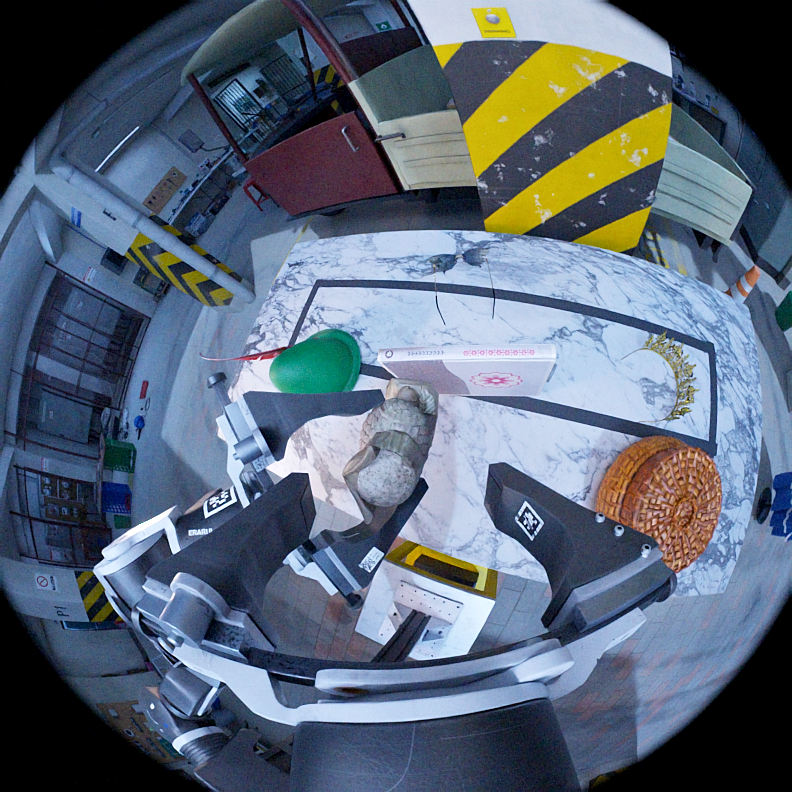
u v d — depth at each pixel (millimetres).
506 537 439
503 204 566
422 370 421
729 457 264
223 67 1778
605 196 396
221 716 915
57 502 2268
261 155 909
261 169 1009
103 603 797
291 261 891
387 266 708
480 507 473
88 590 755
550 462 447
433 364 389
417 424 164
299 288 822
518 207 556
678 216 475
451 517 487
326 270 797
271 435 139
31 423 1788
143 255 1230
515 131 348
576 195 439
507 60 187
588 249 510
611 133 238
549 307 519
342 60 408
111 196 703
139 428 2591
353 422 618
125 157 1721
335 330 699
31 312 1210
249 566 73
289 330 782
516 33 116
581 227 523
